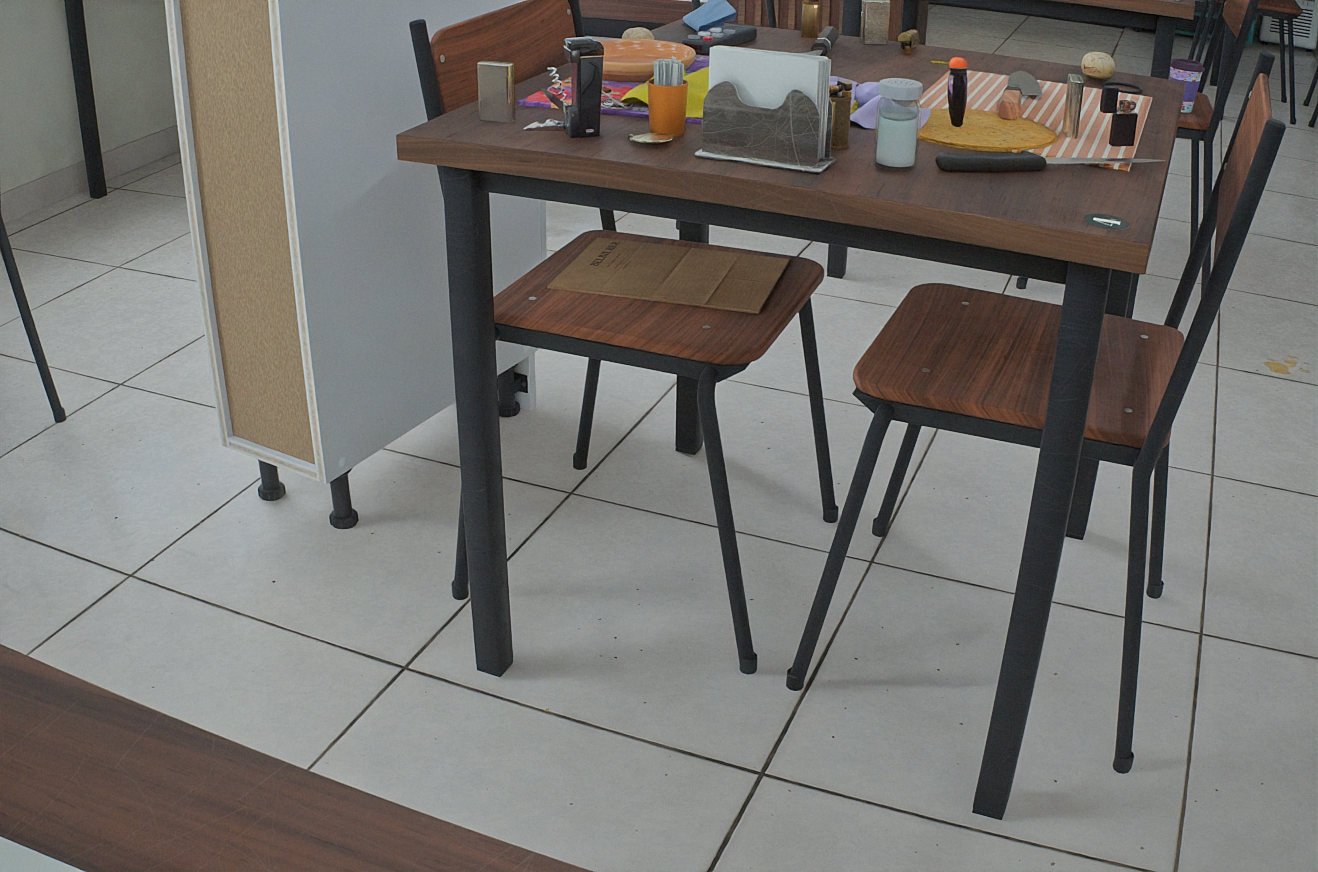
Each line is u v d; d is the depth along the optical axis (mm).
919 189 1238
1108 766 1590
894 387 1526
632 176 1301
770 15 3457
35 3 3378
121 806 491
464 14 1979
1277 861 1426
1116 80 1747
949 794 1552
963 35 6048
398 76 1883
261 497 2140
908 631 1853
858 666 1780
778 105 1270
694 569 1990
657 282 1801
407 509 2130
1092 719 1674
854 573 1985
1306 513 2148
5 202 3439
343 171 1832
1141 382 1552
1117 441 1441
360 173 1866
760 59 1257
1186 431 2419
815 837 1488
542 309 1719
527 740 1635
